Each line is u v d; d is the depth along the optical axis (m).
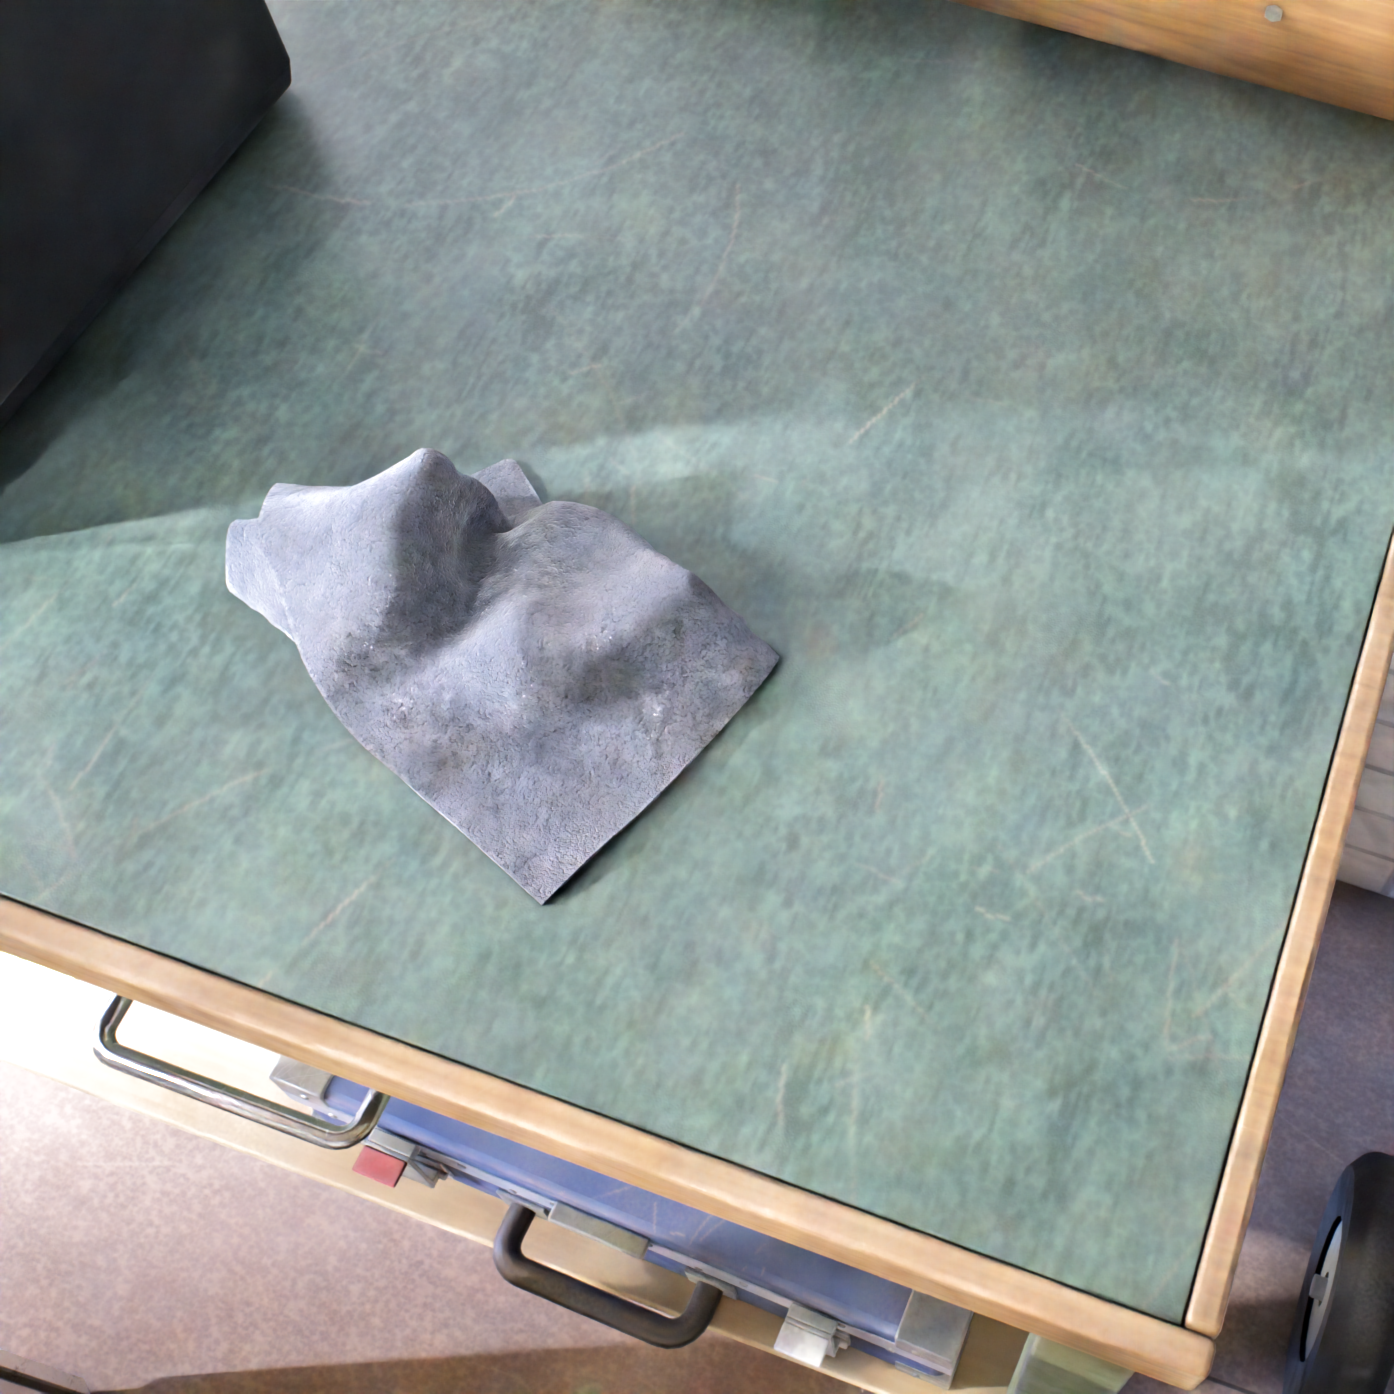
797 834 0.669
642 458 0.749
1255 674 0.710
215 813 0.664
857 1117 0.618
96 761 0.673
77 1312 1.391
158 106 0.750
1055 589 0.726
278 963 0.637
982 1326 1.184
